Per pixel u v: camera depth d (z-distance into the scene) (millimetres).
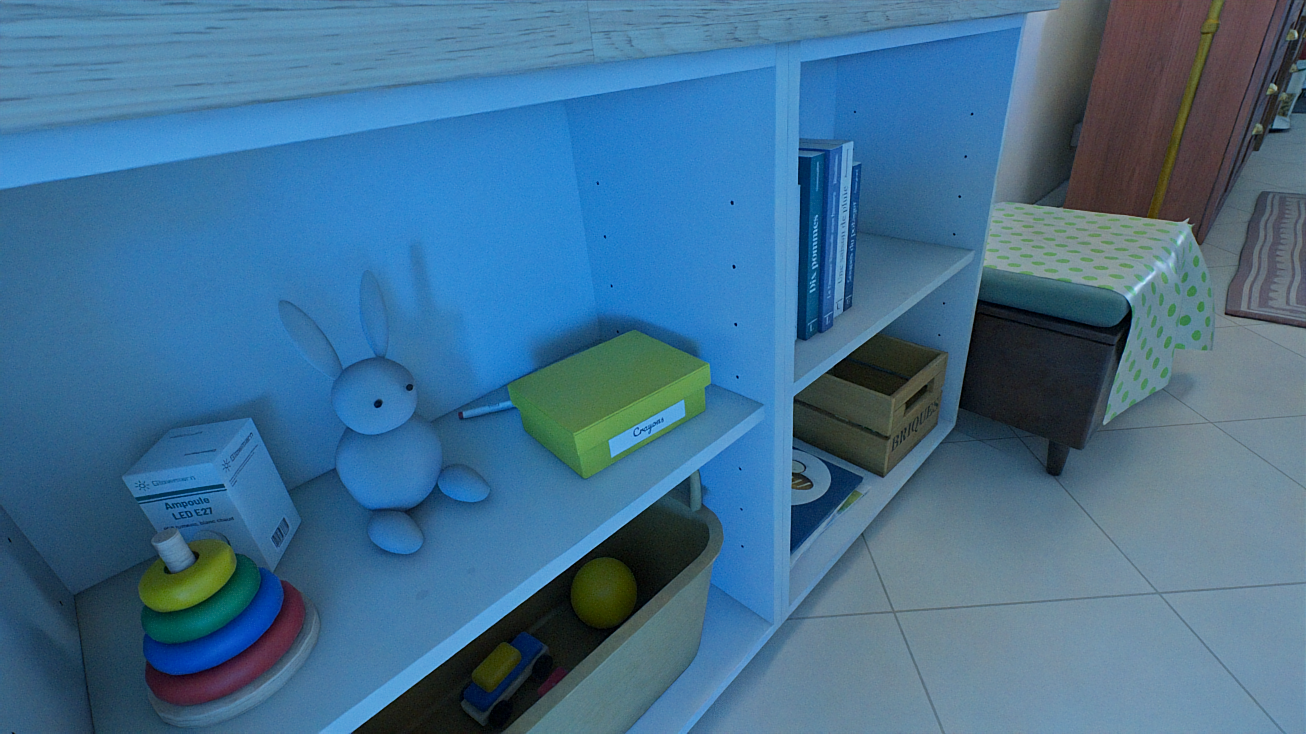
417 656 410
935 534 1040
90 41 185
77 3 181
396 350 624
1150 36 1686
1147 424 1259
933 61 947
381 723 686
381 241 582
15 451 438
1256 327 1578
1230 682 780
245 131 251
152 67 197
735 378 667
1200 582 915
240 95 215
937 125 980
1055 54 2026
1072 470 1154
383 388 462
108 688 407
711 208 594
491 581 463
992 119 922
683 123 577
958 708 778
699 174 588
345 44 234
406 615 441
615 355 653
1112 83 1783
